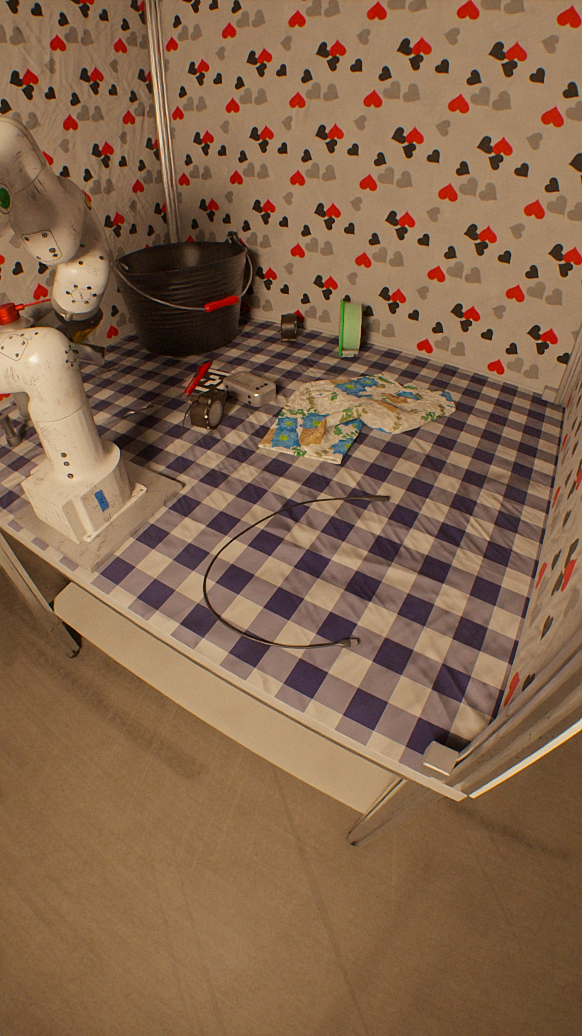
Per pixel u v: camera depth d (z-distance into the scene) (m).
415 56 0.588
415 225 0.832
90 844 1.003
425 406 0.837
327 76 0.684
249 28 0.662
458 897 0.909
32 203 0.384
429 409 0.829
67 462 0.566
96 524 0.611
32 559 1.697
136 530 0.637
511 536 0.626
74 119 0.723
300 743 1.000
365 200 0.845
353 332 0.958
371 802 0.900
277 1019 0.726
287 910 0.910
